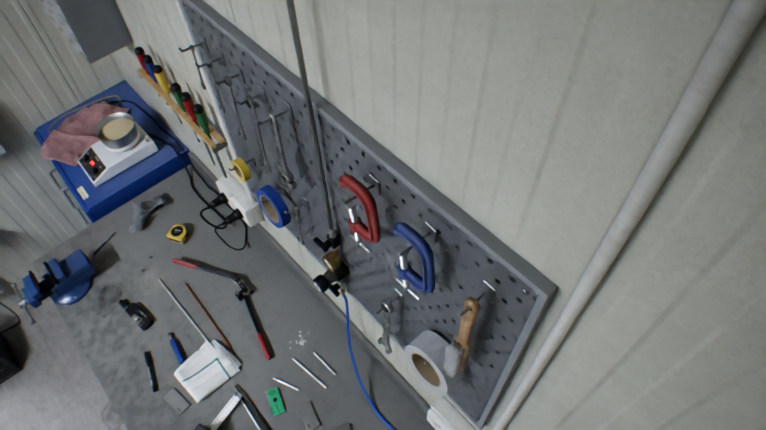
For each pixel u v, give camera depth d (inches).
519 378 36.75
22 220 96.42
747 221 16.33
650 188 17.73
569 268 25.08
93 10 64.51
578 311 25.41
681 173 17.33
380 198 35.40
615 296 23.63
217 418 61.27
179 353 65.87
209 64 43.14
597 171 20.21
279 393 63.38
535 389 35.76
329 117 34.16
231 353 66.42
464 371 42.16
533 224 25.27
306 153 41.48
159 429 61.07
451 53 22.79
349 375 64.47
